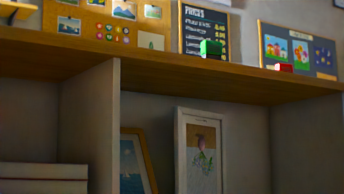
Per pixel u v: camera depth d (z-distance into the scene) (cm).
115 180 106.2
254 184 171.2
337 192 151.6
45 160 131.5
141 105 151.0
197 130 145.0
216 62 124.9
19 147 128.1
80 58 111.5
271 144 177.8
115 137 107.9
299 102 168.7
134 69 122.5
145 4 401.1
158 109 154.1
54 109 135.3
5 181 97.6
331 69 522.0
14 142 127.6
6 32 96.1
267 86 144.6
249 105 175.6
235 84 141.4
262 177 173.8
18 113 129.4
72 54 108.1
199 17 430.4
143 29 396.2
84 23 367.8
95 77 117.4
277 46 479.6
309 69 501.2
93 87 117.8
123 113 147.1
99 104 114.3
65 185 104.0
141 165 141.1
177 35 416.8
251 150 172.8
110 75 111.0
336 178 152.5
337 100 155.3
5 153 125.8
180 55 119.0
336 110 155.3
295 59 491.4
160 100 155.1
